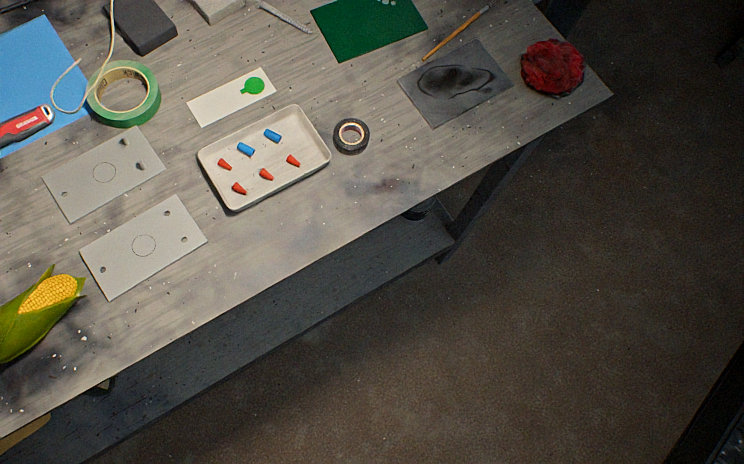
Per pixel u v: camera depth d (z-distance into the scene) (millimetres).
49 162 886
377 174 888
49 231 848
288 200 871
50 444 1370
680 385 1656
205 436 1587
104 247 836
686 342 1697
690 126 1940
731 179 1876
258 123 891
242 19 983
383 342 1681
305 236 852
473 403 1628
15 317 742
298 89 938
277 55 960
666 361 1677
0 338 738
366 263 1531
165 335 799
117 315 808
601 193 1853
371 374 1649
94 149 889
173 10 986
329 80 945
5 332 738
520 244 1791
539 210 1830
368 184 882
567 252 1784
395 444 1588
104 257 831
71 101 922
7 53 950
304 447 1581
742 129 1938
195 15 984
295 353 1666
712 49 2043
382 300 1723
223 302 816
